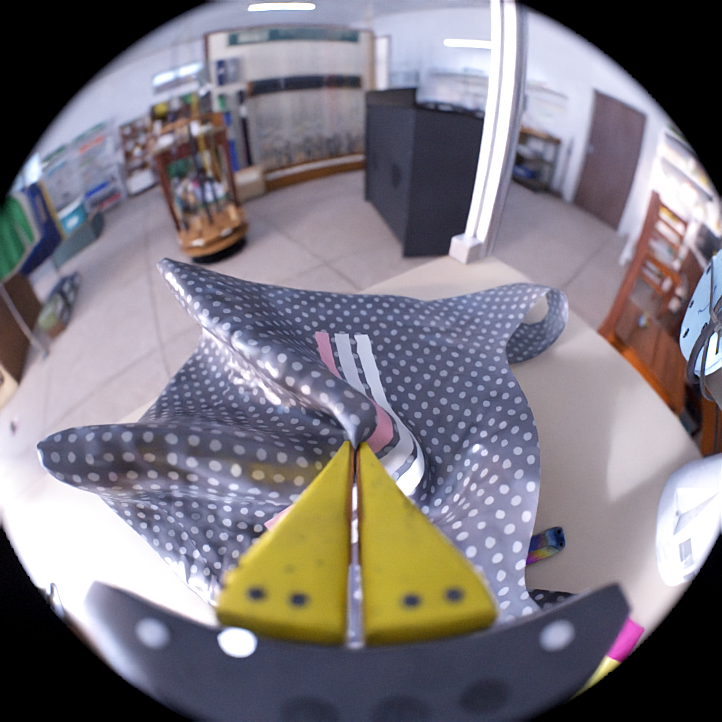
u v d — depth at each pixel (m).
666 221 1.123
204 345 0.237
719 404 0.067
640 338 0.639
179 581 0.121
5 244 0.592
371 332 0.235
